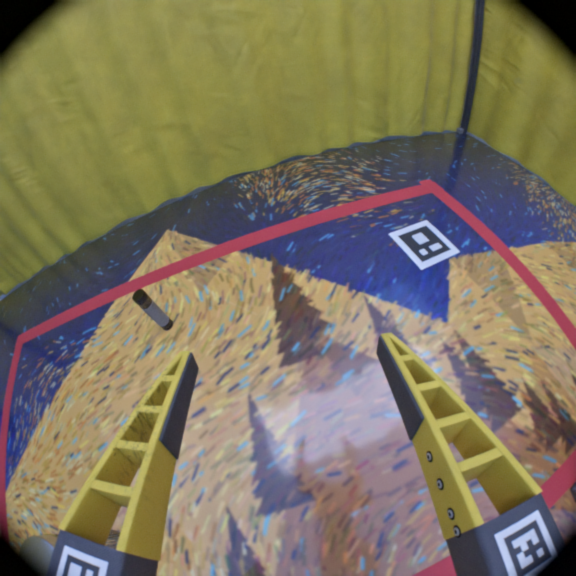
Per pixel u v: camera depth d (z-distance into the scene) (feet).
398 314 1.099
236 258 1.463
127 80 1.192
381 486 0.716
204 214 1.801
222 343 1.154
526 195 1.471
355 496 0.712
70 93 1.064
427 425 0.203
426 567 0.498
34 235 1.647
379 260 1.295
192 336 1.200
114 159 1.560
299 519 0.691
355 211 1.553
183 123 1.599
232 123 1.735
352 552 0.591
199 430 0.930
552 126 1.234
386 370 0.306
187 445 0.896
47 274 1.843
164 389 0.285
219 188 2.000
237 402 0.983
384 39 1.405
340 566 0.565
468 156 1.873
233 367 1.077
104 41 0.922
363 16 1.224
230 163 2.012
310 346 1.082
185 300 1.341
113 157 1.545
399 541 0.583
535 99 1.259
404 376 0.259
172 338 1.210
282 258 1.405
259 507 0.732
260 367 1.060
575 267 1.029
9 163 1.124
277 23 1.213
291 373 1.025
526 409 0.727
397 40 1.439
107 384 1.101
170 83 1.331
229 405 0.979
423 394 0.242
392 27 1.341
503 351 0.893
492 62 1.427
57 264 1.894
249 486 0.782
